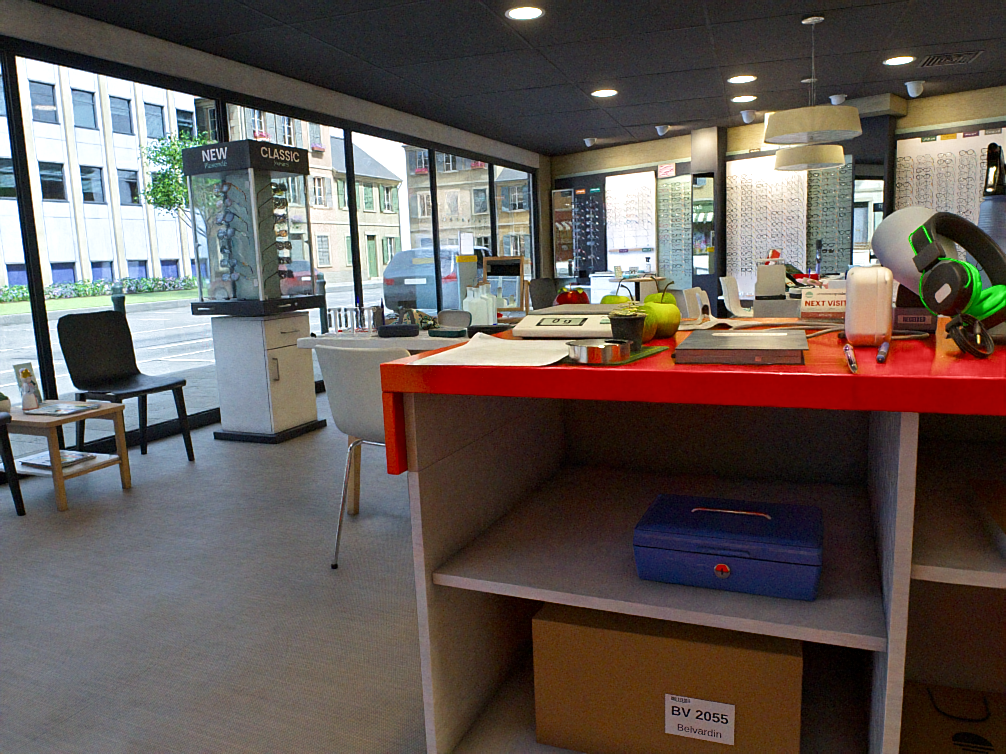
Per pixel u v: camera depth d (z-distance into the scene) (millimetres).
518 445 1398
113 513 3230
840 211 8037
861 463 1402
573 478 1540
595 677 1127
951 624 1206
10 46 3723
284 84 5581
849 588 988
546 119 7871
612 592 1011
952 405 752
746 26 4817
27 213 3842
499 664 1341
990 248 1002
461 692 1202
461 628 1196
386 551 2687
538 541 1206
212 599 2343
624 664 1106
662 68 5863
